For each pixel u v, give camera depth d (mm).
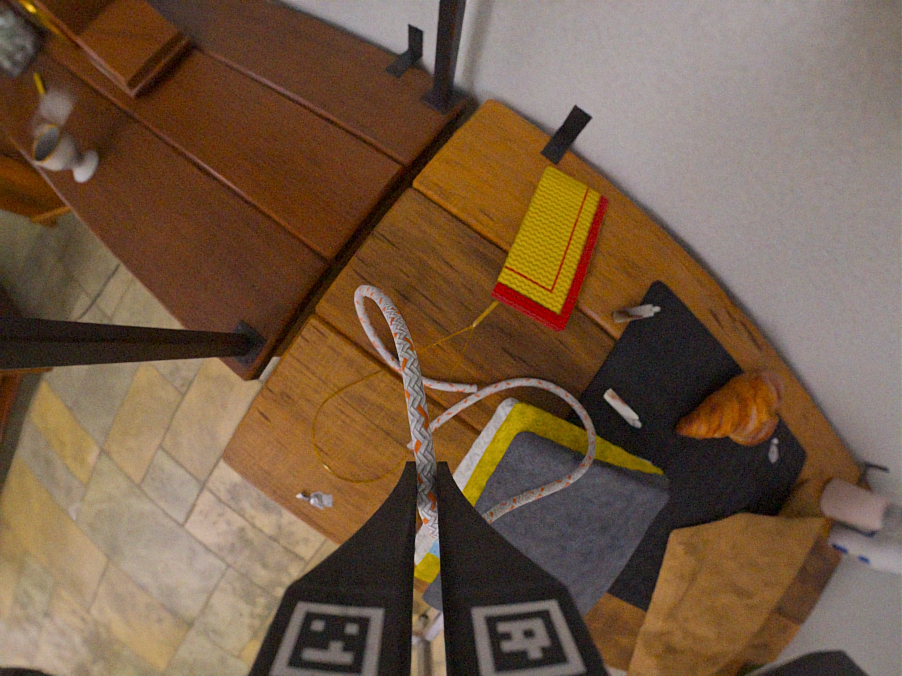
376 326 284
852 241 168
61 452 964
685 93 187
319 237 302
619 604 293
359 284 284
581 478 240
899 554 221
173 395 1027
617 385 296
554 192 283
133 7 227
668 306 303
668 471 298
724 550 299
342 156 306
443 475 102
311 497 272
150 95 289
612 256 303
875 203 135
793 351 316
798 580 318
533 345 294
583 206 283
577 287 279
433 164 292
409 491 90
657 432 298
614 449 271
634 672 285
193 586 999
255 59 301
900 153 103
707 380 305
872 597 262
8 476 920
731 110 172
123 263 283
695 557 285
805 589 320
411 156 312
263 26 303
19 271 964
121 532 978
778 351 339
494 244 297
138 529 988
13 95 266
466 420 290
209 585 1006
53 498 947
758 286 289
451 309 289
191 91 294
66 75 277
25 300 965
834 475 327
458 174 294
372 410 281
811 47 104
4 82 264
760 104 153
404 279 287
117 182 284
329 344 280
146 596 972
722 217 258
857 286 189
